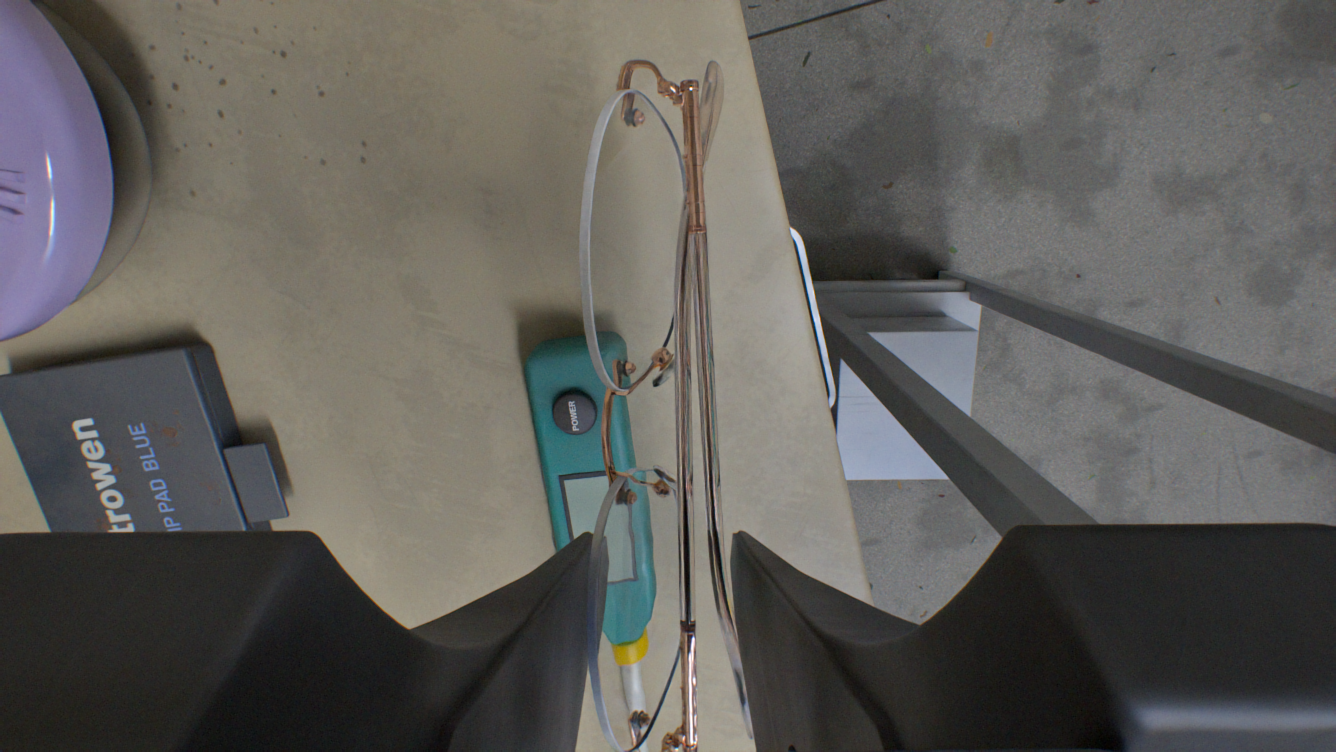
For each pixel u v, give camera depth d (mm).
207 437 254
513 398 265
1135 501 1244
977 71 1068
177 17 233
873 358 595
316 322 259
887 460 965
